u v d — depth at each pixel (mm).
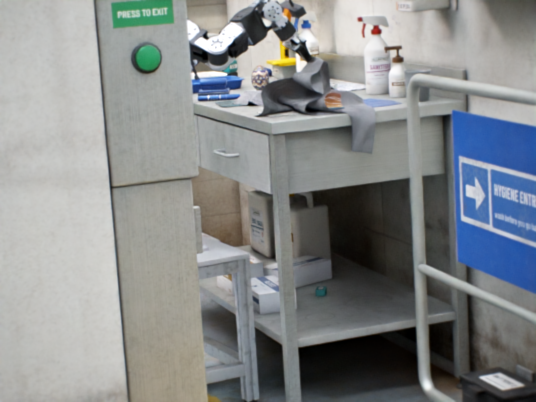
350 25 4660
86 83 2123
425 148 4006
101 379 2207
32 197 2119
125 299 2212
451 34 4023
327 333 3958
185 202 2225
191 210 2231
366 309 4187
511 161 3074
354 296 4347
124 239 2196
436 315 4077
